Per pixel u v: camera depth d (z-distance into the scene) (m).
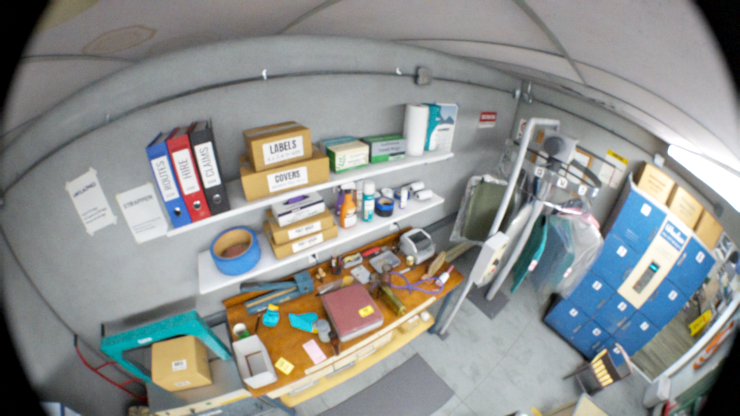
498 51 0.778
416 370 1.794
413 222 2.051
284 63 0.863
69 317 0.467
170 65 0.571
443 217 2.337
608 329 1.322
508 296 2.480
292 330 1.216
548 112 1.931
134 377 0.941
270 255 1.068
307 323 1.246
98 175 0.525
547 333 1.978
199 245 1.017
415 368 1.811
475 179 1.977
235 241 1.089
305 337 1.189
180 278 1.010
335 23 0.639
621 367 1.282
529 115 2.139
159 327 0.719
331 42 0.923
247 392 0.995
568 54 0.408
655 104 0.308
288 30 0.707
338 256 1.674
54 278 0.378
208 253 1.025
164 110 0.645
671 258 0.752
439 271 1.672
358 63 1.058
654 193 0.951
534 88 1.965
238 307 1.285
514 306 2.349
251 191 0.819
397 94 1.292
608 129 1.395
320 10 0.454
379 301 1.441
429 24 0.568
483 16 0.374
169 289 0.983
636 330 1.023
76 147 0.394
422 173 1.789
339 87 1.076
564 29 0.258
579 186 1.130
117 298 0.749
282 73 0.884
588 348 1.518
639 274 1.055
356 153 1.072
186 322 0.790
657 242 0.889
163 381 0.691
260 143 0.761
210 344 0.930
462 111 1.707
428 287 1.547
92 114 0.407
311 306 1.372
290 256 1.076
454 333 2.116
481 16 0.378
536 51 0.530
